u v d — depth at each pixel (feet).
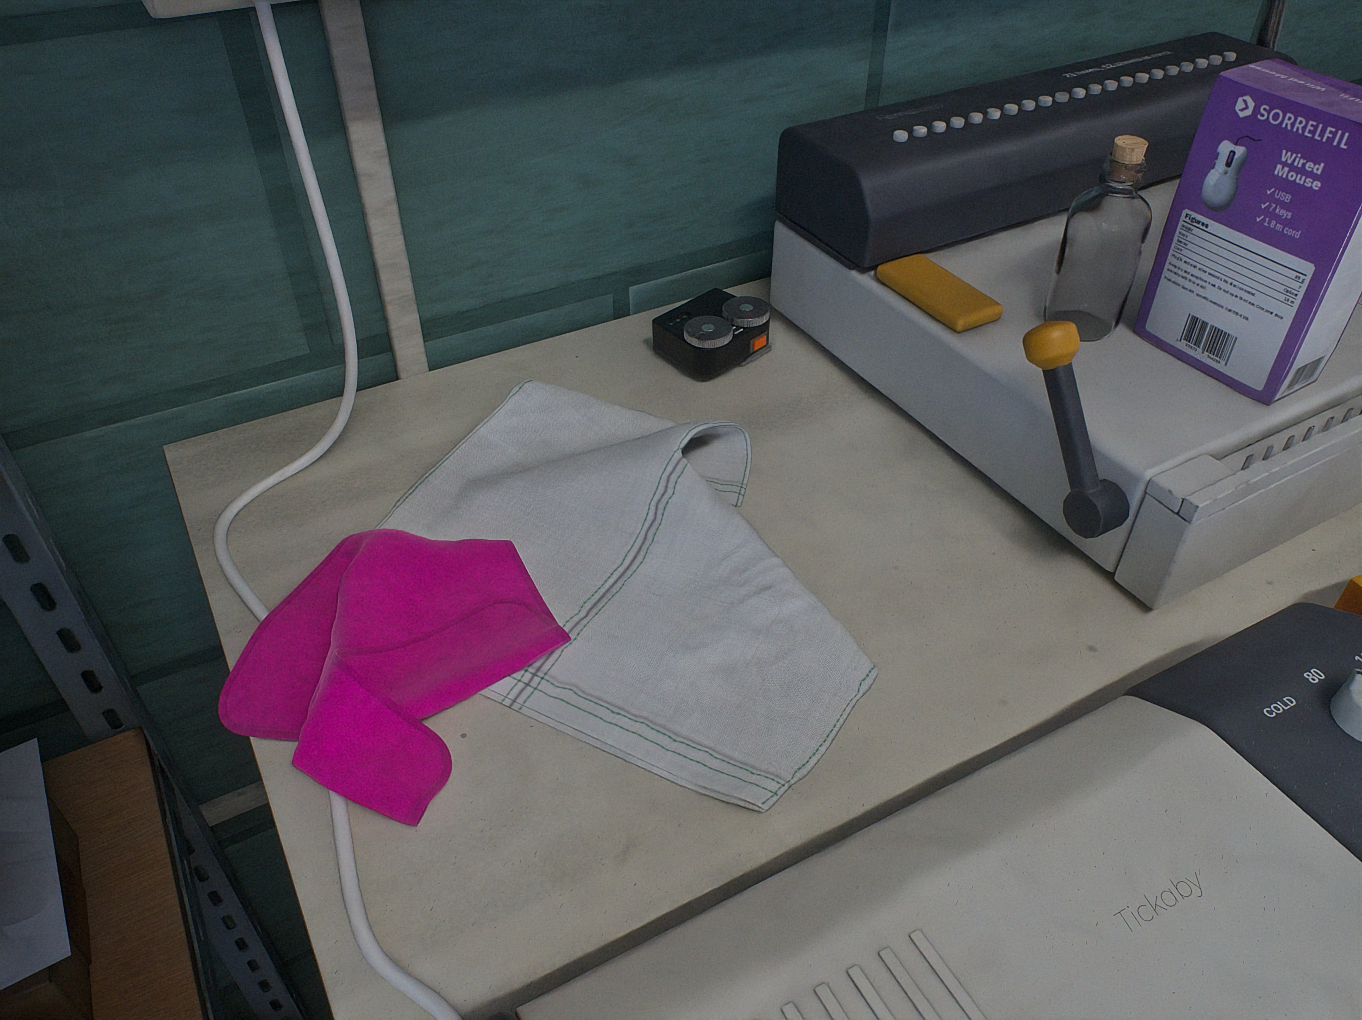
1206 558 1.594
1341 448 1.615
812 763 1.411
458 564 1.685
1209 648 1.336
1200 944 0.988
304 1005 3.320
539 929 1.243
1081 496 1.577
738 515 1.706
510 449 1.921
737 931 1.025
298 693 1.479
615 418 1.967
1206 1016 0.938
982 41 2.412
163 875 2.007
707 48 2.081
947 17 2.324
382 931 1.241
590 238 2.201
